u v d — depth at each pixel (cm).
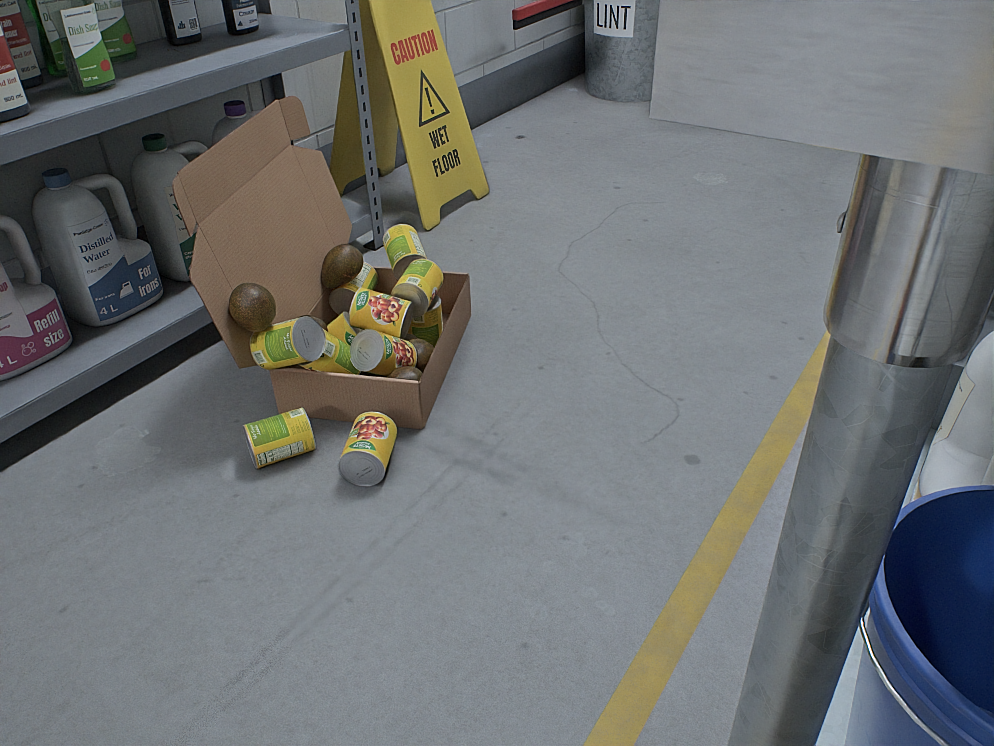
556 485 131.7
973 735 49.4
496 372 158.2
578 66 326.5
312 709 99.9
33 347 143.5
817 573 33.2
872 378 27.7
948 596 69.0
